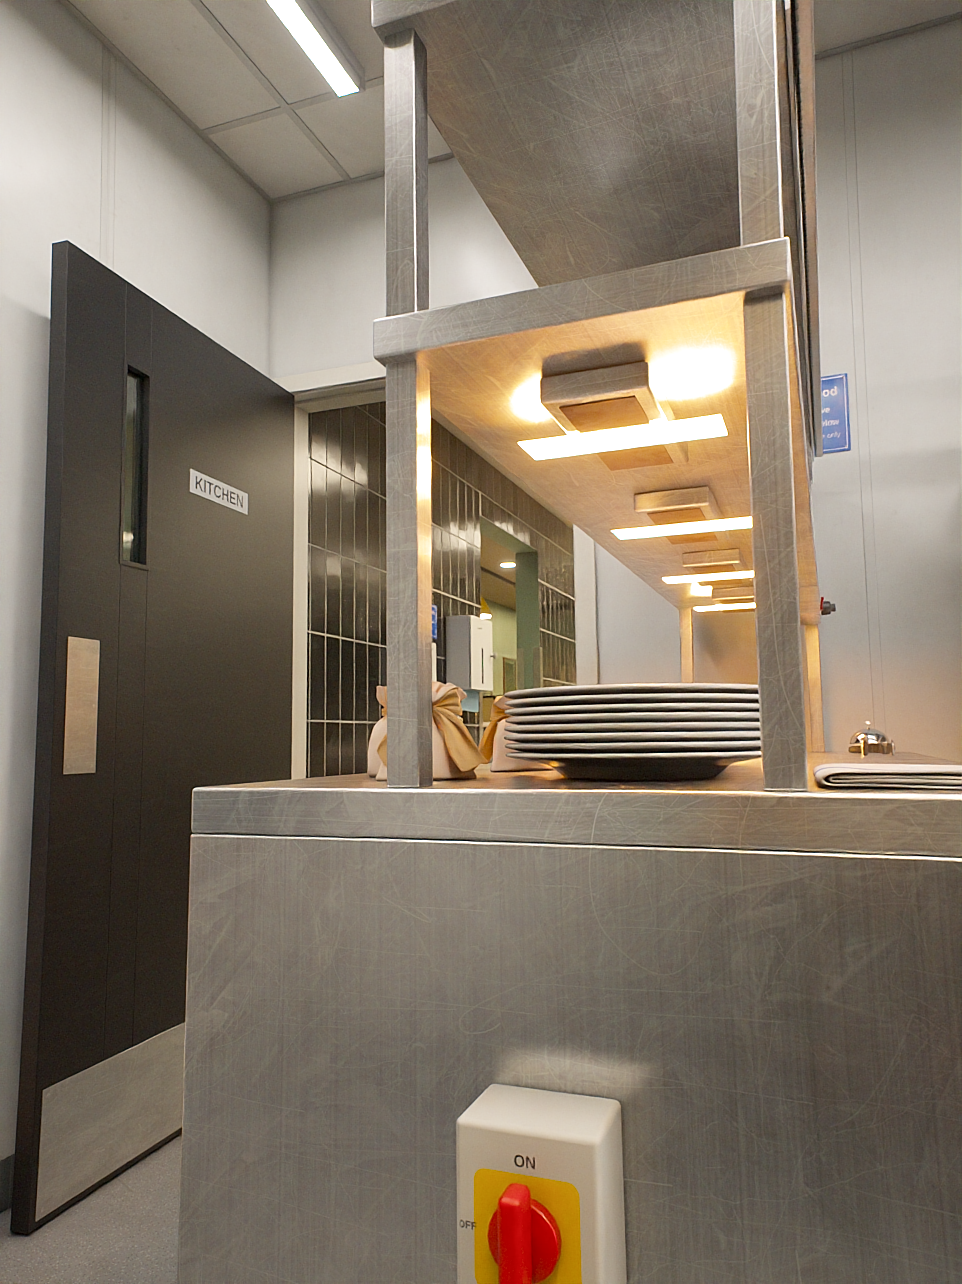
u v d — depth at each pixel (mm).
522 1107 634
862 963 602
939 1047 582
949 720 2152
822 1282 594
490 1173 606
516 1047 679
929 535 2204
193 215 2623
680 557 1654
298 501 2970
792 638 650
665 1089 638
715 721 811
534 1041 674
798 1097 608
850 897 608
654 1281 630
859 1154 593
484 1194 606
